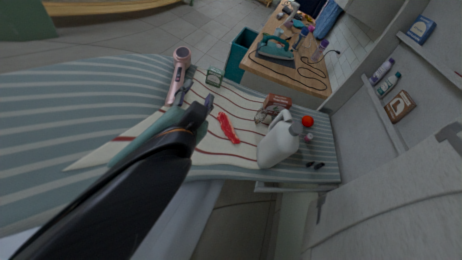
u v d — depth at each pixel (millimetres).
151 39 1183
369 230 227
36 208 235
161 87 369
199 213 297
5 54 855
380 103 496
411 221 192
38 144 265
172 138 98
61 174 250
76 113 290
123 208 73
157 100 340
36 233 80
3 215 232
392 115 433
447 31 420
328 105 749
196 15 1988
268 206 743
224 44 1901
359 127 578
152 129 105
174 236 279
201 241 614
